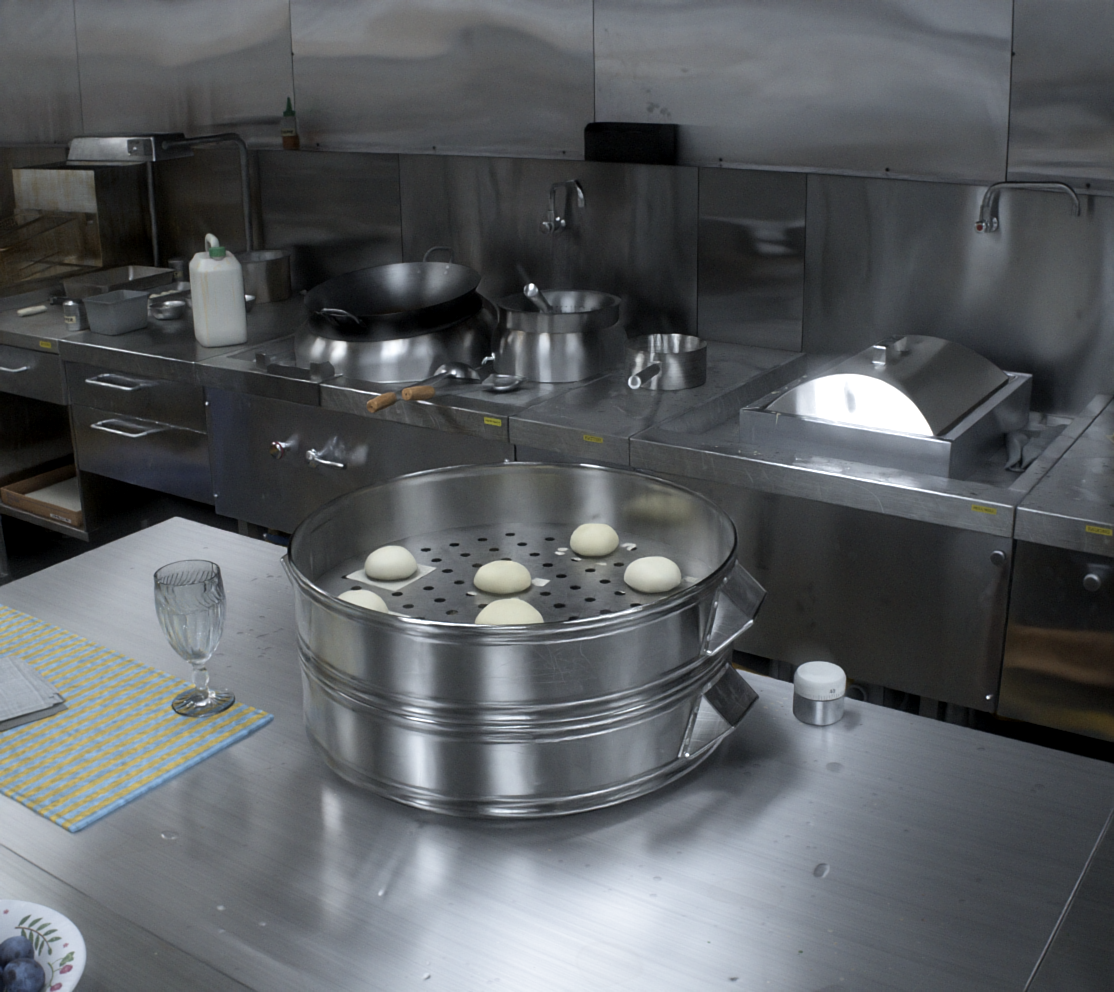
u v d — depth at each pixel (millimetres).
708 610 1443
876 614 2521
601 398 2990
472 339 3397
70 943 1143
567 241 3675
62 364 3764
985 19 2984
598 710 1371
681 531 1729
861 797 1435
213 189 4410
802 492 2518
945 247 3082
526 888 1296
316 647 1457
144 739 1571
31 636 1845
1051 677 2351
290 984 1157
